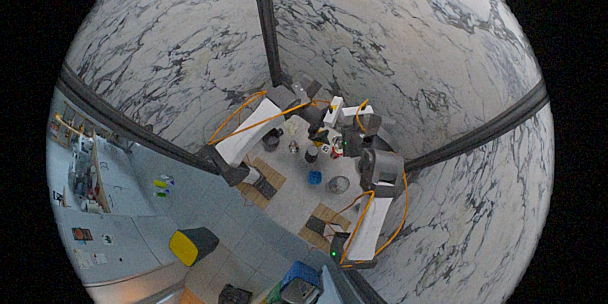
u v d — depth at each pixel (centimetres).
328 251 68.6
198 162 56.0
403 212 51.5
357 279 41.6
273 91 36.6
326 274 115.4
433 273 20.5
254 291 124.0
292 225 73.4
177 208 148.4
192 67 34.1
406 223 45.3
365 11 25.7
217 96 50.9
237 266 132.9
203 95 44.7
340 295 76.8
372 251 27.2
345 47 39.7
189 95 39.4
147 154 167.6
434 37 19.7
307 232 71.6
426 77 29.9
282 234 145.8
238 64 49.6
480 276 7.5
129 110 22.3
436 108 34.5
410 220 44.2
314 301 93.4
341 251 30.6
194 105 43.6
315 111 45.6
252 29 42.6
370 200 26.0
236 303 93.9
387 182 29.5
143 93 24.2
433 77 28.2
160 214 143.9
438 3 11.9
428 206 39.3
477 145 26.2
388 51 32.0
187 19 22.1
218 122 60.0
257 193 77.0
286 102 36.1
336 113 39.7
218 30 32.6
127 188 113.6
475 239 14.9
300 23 39.8
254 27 42.6
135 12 8.6
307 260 137.7
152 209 141.2
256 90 70.0
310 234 71.3
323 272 125.8
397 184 26.3
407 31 23.6
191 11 21.2
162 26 17.7
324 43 42.7
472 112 24.5
